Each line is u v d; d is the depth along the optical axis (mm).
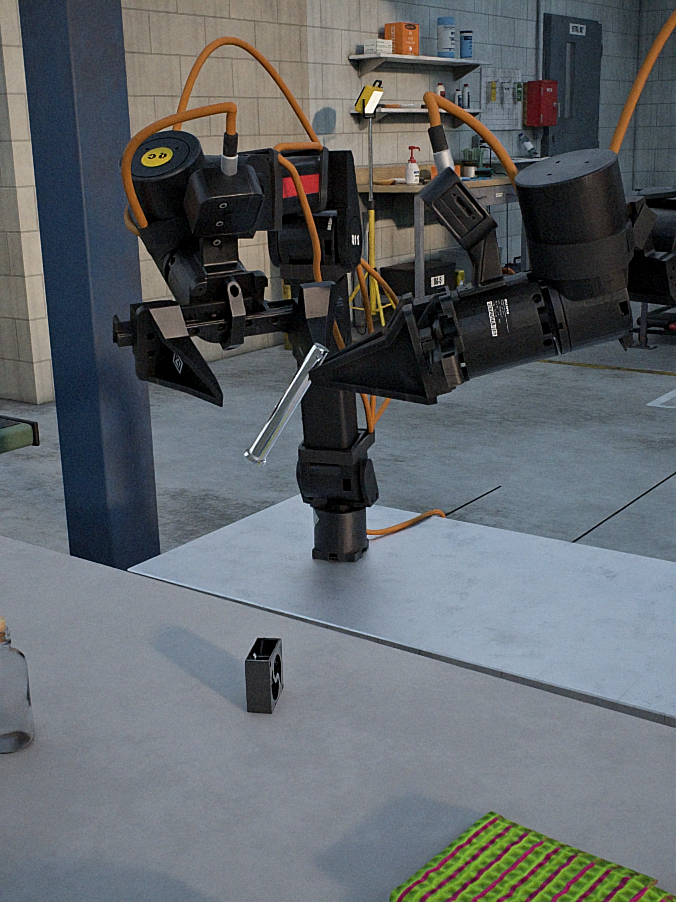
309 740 848
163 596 1124
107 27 1839
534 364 6046
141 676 957
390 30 7126
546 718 870
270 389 5614
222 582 1239
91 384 1938
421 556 1299
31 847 727
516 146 8860
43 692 933
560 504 3765
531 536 1354
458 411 5066
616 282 679
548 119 8887
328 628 1129
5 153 5138
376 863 702
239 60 6211
